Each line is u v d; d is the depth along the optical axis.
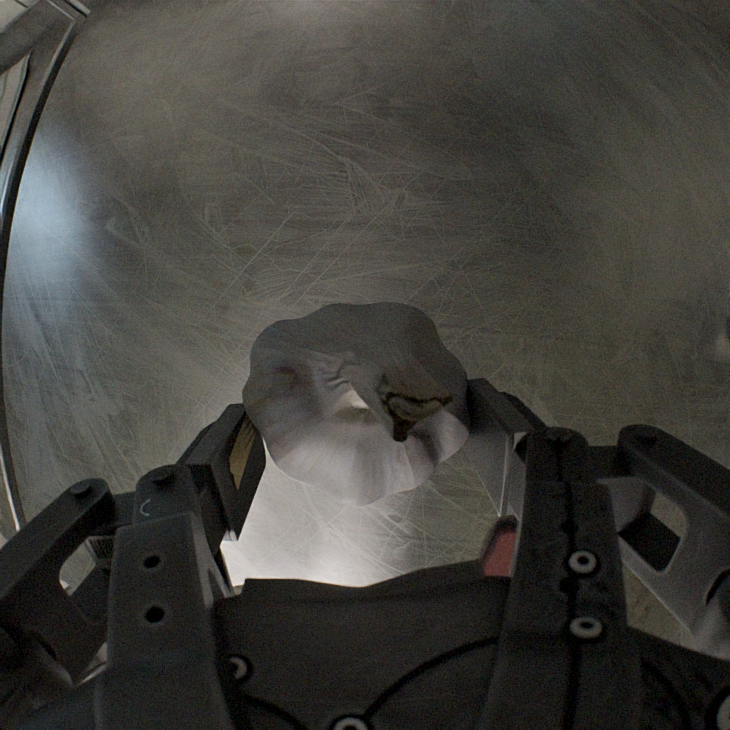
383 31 0.170
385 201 0.181
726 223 0.155
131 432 0.210
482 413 0.087
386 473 0.081
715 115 0.145
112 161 0.196
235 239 0.191
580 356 0.177
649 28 0.143
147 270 0.199
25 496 0.236
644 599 0.182
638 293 0.169
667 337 0.169
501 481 0.075
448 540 0.193
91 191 0.200
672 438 0.054
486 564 0.183
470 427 0.099
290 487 0.200
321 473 0.081
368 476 0.080
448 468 0.189
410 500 0.193
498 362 0.182
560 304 0.176
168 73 0.186
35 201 0.207
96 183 0.199
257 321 0.193
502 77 0.166
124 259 0.200
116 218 0.199
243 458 0.090
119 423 0.210
